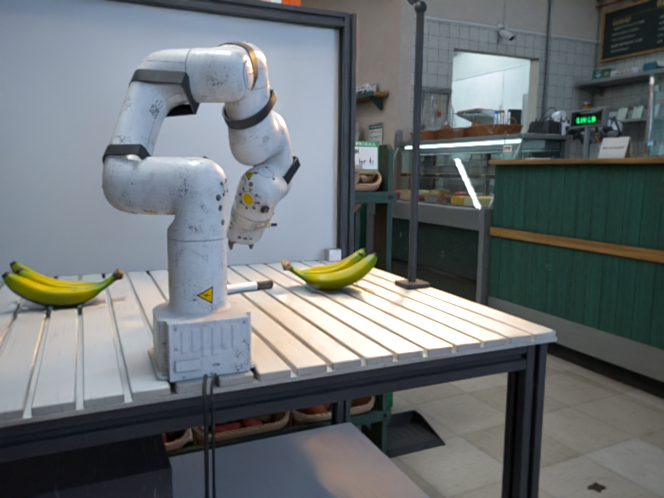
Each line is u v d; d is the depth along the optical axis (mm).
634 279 2547
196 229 730
